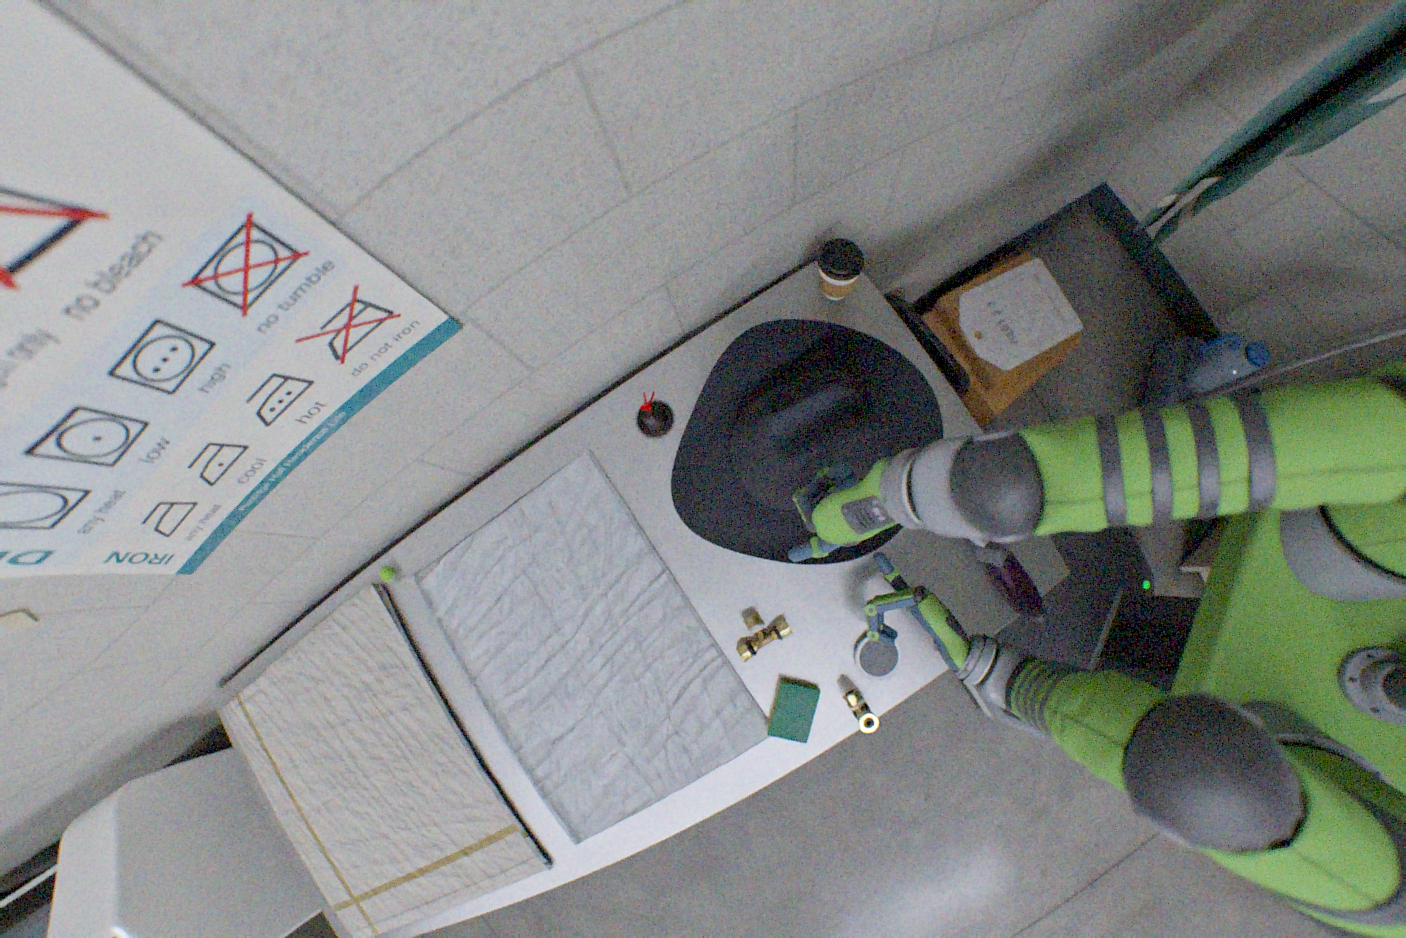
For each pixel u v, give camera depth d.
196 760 0.973
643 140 0.489
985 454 0.383
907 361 0.850
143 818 0.814
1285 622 0.545
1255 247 1.167
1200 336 1.507
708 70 0.441
